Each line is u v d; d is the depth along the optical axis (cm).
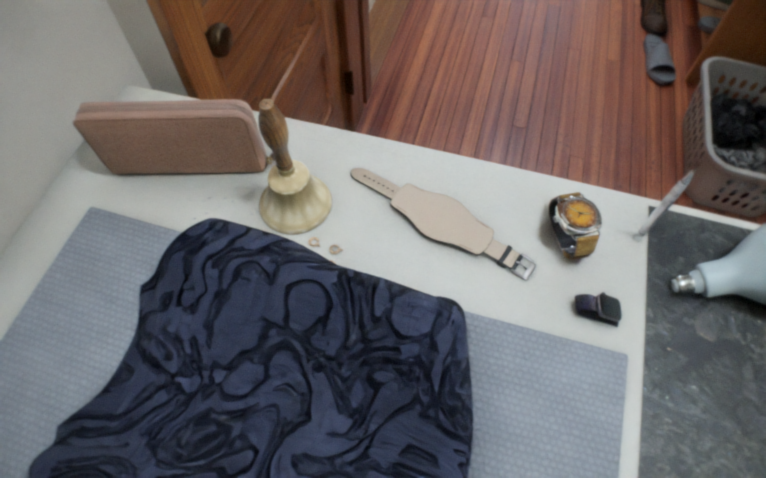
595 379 47.0
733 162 169.2
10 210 54.1
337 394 41.9
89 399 45.6
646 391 47.0
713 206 173.8
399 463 39.5
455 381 39.1
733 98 202.7
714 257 54.2
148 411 43.9
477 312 51.1
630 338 49.8
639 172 182.7
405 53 212.9
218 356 46.0
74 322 49.3
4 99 50.1
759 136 177.0
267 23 107.0
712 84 186.1
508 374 47.2
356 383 41.8
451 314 40.0
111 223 55.1
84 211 56.7
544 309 51.3
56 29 54.2
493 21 224.7
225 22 88.5
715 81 184.9
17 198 54.6
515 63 210.6
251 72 105.6
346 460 39.6
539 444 44.1
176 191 58.2
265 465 38.5
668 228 56.1
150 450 40.4
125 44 65.4
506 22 224.5
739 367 48.1
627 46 217.4
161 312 48.9
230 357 45.9
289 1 114.8
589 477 42.7
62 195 57.8
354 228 55.9
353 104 179.2
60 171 59.9
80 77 59.4
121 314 49.8
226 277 47.6
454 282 52.7
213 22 84.8
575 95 201.8
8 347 47.9
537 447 44.0
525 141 189.4
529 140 189.6
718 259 54.1
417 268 53.5
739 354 48.8
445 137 189.9
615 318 49.2
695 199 174.8
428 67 208.7
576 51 215.1
